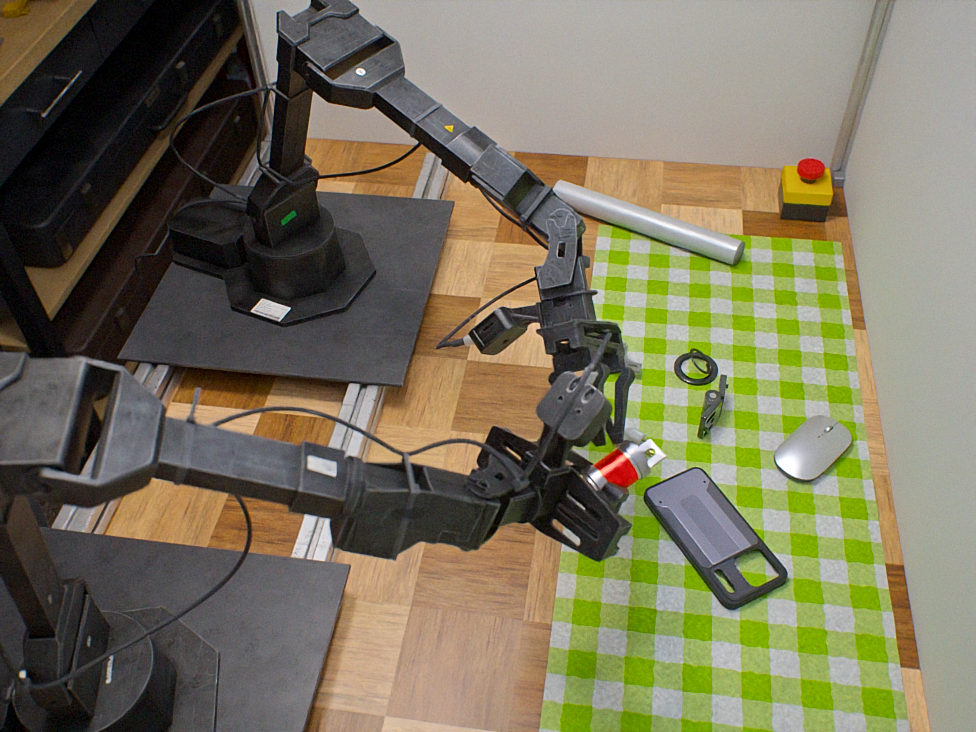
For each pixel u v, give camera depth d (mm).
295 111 1110
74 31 1790
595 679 983
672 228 1418
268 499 676
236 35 2609
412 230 1416
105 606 1006
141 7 2017
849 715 951
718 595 1035
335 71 984
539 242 986
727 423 1207
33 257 1945
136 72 2274
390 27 1492
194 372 1296
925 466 1026
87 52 1838
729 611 1031
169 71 2294
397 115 972
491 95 1553
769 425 1203
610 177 1568
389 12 1474
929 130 1120
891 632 1009
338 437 1160
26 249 1932
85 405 641
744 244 1398
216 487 660
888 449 1163
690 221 1486
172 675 928
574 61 1487
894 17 1321
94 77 2264
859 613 1022
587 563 1075
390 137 1642
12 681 895
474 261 1435
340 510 696
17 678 754
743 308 1347
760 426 1203
